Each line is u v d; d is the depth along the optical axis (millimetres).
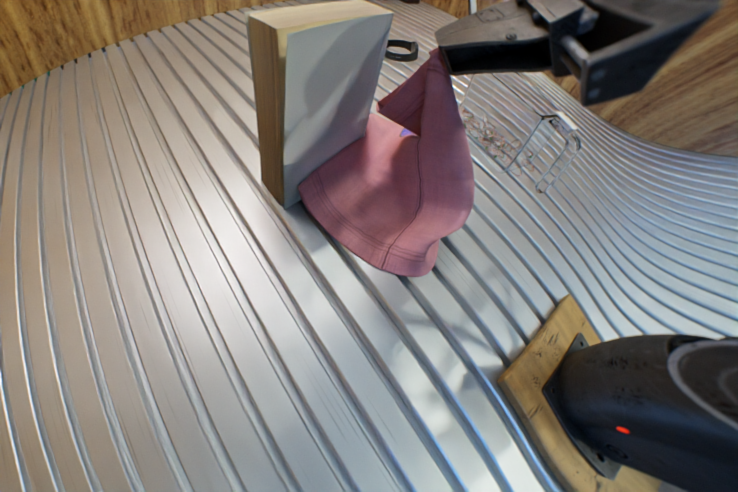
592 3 95
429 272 268
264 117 241
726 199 327
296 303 256
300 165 271
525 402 188
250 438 200
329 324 244
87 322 257
